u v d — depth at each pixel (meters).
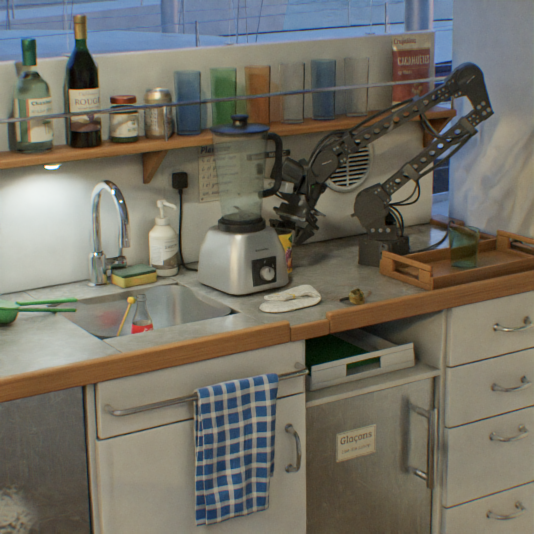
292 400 2.813
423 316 3.077
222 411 2.654
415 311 2.921
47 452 2.553
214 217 3.271
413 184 3.587
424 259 3.207
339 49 3.359
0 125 2.920
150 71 3.088
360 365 3.061
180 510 2.721
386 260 3.116
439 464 3.114
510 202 3.586
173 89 3.131
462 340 3.039
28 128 2.857
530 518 3.302
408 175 3.162
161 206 3.116
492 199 3.648
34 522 2.572
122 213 2.894
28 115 2.849
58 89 2.974
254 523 2.832
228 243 2.968
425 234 3.524
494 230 3.661
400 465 3.075
